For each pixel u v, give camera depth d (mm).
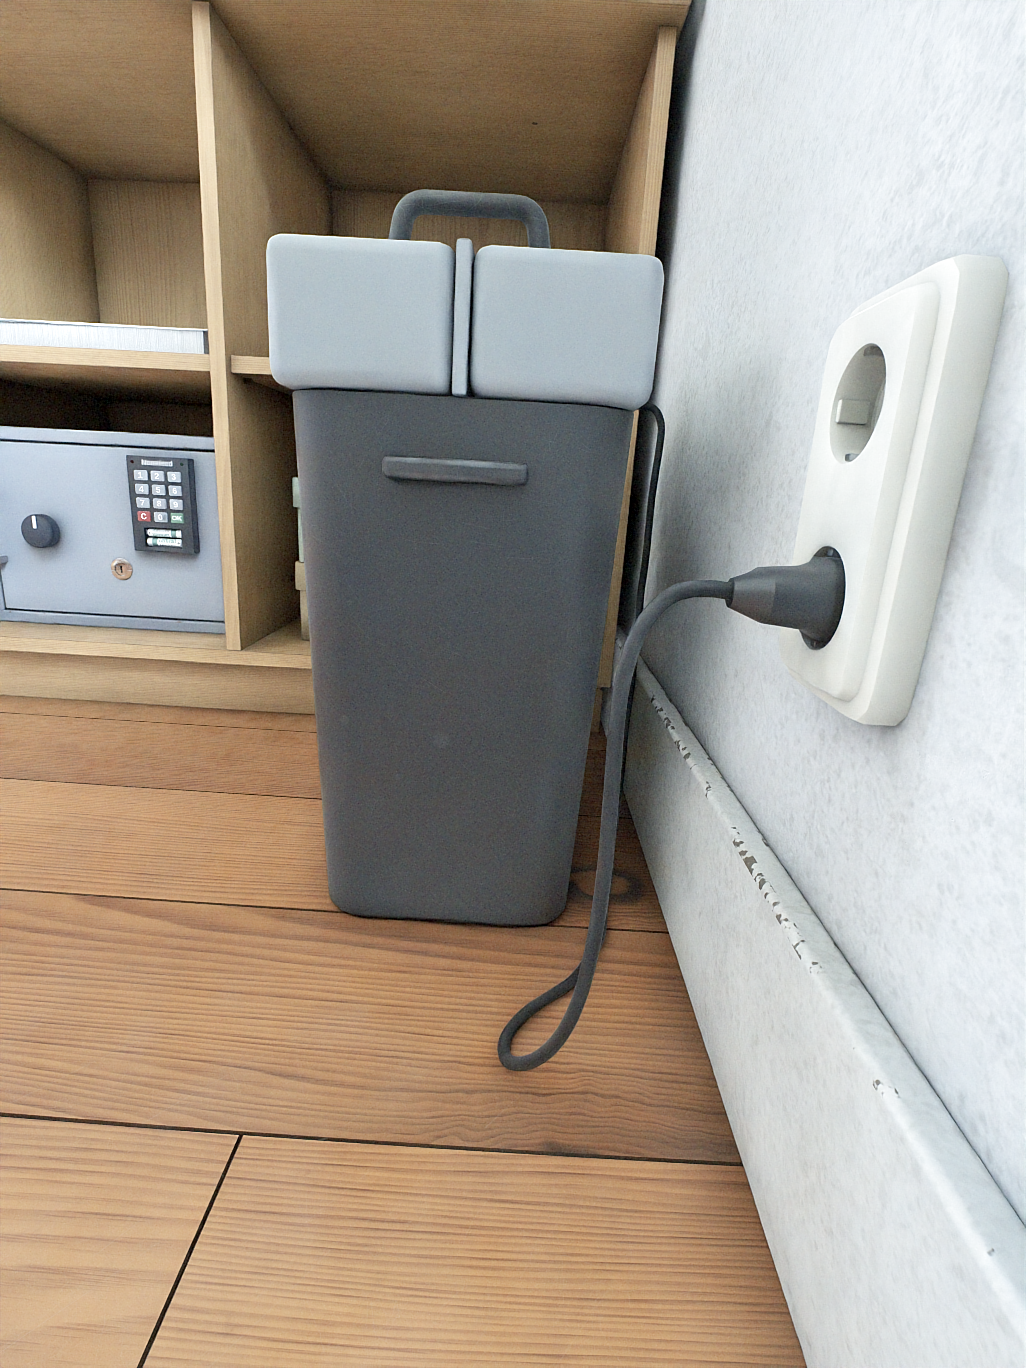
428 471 365
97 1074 342
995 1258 158
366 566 397
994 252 203
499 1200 293
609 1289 262
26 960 417
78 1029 368
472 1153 314
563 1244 277
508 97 778
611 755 279
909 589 222
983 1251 160
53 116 872
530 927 481
